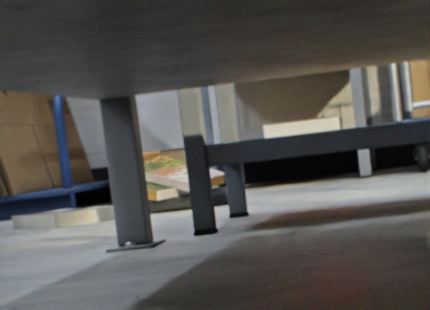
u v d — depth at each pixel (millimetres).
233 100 2052
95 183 3501
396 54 1365
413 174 3083
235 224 1886
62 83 1211
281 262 1200
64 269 1415
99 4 645
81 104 3874
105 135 1608
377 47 1217
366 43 1146
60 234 2180
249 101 3814
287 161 3823
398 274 988
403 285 915
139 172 1612
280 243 1430
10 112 3258
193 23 793
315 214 1905
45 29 731
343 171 3807
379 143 1685
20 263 1589
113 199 1618
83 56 940
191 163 1716
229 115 2052
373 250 1214
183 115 1708
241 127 3828
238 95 3816
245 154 1708
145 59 1036
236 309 888
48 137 3530
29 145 3328
